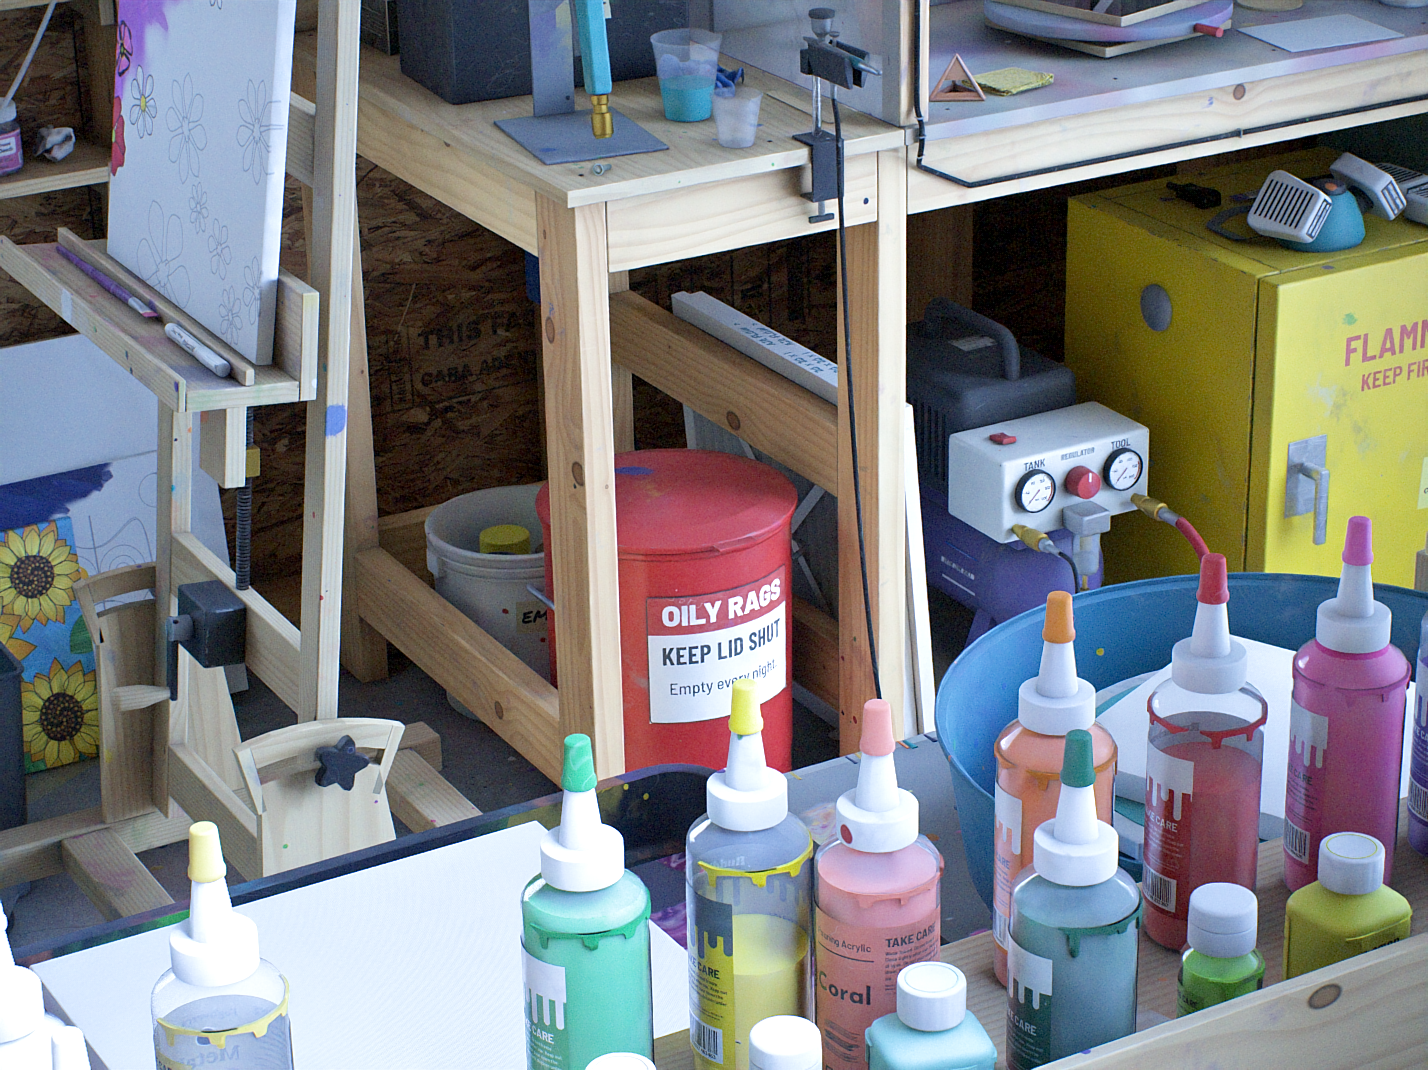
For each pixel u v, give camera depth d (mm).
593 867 1276
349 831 3194
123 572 3494
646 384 4620
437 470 4491
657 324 4063
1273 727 1903
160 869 3740
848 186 3501
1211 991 1335
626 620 3642
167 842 3635
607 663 3551
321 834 3179
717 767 3720
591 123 3406
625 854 1958
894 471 3664
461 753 4000
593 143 3444
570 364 3423
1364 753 1479
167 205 3175
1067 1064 1248
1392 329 3948
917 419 4063
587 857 1276
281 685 3223
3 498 3919
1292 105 3782
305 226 4020
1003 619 4020
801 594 4038
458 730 4060
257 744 3107
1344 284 3883
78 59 4028
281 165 2956
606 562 3505
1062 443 3930
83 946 1787
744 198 3438
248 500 3279
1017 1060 1311
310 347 2969
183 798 3515
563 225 3365
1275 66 3717
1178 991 1350
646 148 3423
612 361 4218
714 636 3651
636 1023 1305
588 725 3583
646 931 1301
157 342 3058
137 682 3547
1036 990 1290
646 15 3676
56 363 3961
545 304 3446
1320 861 1364
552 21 3513
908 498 3747
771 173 3445
